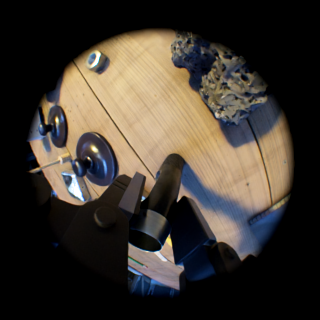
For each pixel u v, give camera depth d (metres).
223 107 0.060
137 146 0.149
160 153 0.144
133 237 0.051
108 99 0.134
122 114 0.137
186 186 0.151
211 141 0.121
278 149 0.095
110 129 0.150
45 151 0.242
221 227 0.163
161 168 0.097
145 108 0.127
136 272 1.202
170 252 0.234
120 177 0.052
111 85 0.125
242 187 0.128
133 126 0.140
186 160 0.138
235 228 0.156
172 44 0.058
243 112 0.058
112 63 0.111
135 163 0.159
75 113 0.158
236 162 0.120
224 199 0.142
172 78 0.105
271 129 0.092
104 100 0.136
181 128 0.125
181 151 0.135
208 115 0.111
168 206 0.055
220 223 0.160
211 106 0.072
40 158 0.276
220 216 0.155
